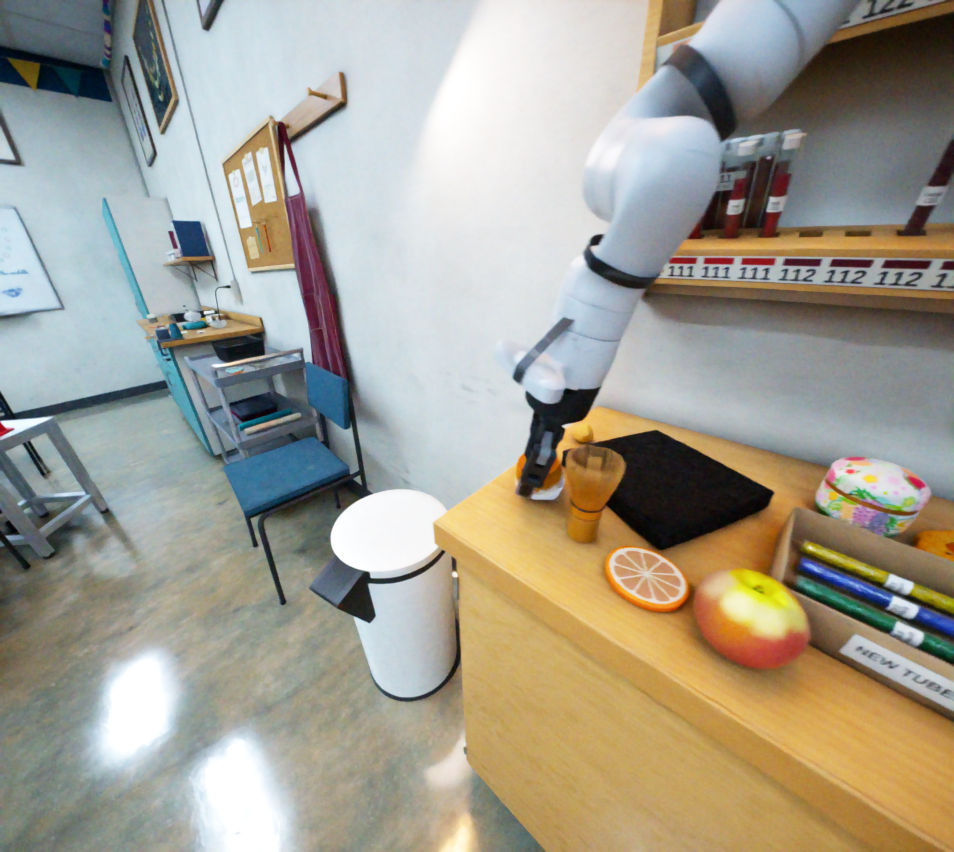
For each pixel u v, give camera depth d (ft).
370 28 2.558
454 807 2.549
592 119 1.809
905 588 0.935
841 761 0.637
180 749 2.856
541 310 2.469
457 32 2.118
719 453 1.785
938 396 1.305
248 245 5.808
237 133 4.754
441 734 3.004
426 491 4.551
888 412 1.427
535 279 2.412
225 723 3.055
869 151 1.182
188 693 3.280
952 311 1.179
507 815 2.500
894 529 1.113
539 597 1.057
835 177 1.266
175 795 2.573
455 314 3.065
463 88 2.238
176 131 6.626
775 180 1.229
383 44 2.533
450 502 4.239
